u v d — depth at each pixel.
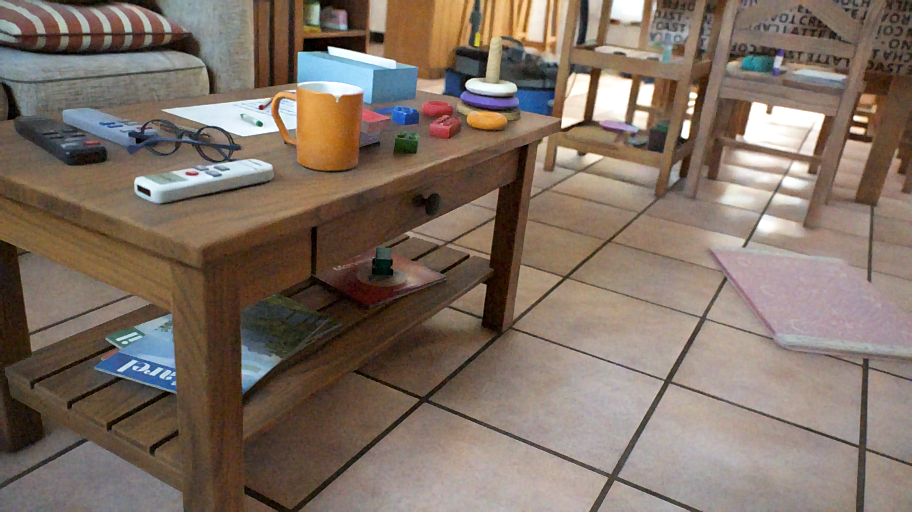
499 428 1.175
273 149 0.950
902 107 2.583
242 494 0.840
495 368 1.347
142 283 0.764
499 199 1.386
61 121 0.971
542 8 5.620
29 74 1.414
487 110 1.278
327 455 1.068
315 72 1.374
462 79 2.999
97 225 0.697
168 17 1.835
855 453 1.211
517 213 1.376
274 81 2.784
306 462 1.048
